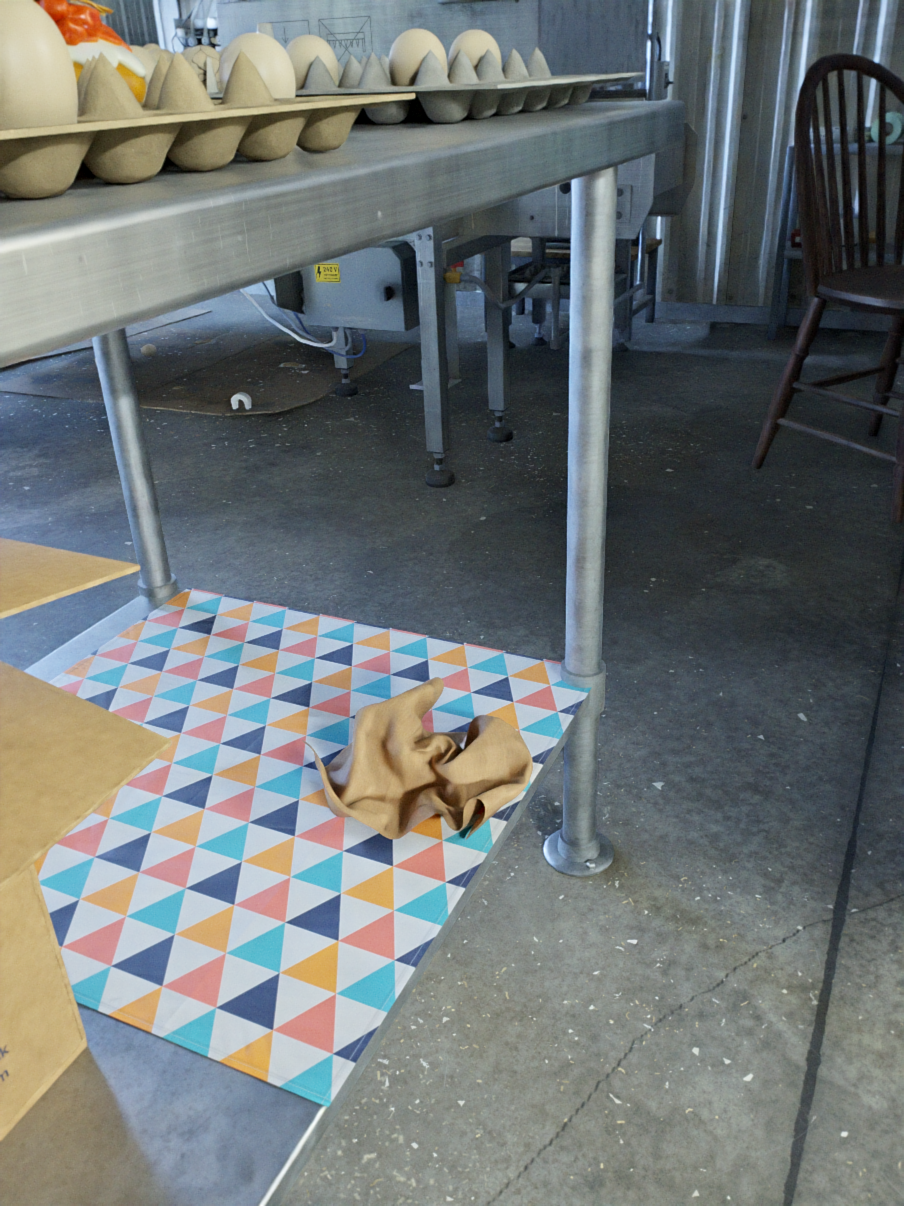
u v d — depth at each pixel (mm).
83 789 505
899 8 3213
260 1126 692
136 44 8058
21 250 297
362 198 459
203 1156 674
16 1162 675
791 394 2361
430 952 837
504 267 2528
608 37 2328
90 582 682
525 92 778
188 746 1085
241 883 899
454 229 2366
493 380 2656
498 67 800
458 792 962
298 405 3043
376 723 993
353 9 2108
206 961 821
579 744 1201
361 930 844
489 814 911
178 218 353
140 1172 666
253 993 791
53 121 344
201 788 1020
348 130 512
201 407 3094
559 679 1174
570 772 1226
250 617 1337
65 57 343
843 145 2265
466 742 1038
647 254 3874
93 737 537
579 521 1069
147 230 341
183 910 872
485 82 762
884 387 2546
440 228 2205
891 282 2258
